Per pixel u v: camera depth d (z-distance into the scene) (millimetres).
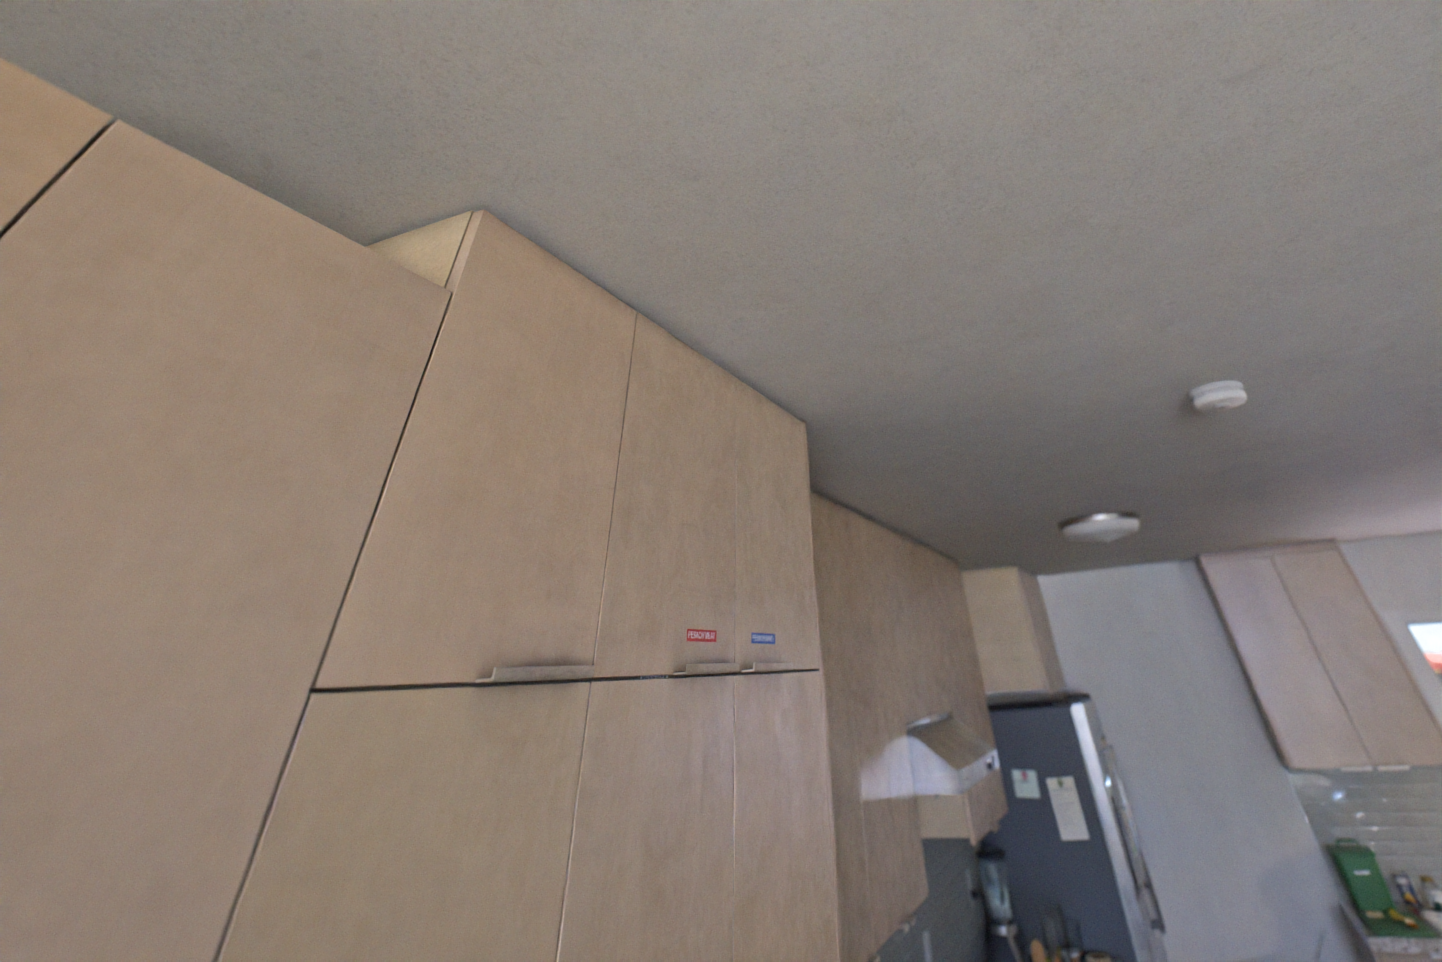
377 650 532
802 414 1538
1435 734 3372
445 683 580
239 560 467
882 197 861
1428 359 1495
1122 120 767
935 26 638
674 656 860
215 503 465
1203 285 1124
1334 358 1453
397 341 637
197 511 454
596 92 681
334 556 524
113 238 460
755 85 687
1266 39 678
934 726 2416
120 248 462
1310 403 1714
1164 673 4129
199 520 454
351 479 556
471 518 650
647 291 1024
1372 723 3477
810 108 719
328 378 565
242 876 416
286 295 555
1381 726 3459
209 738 423
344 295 603
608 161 770
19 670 361
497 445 708
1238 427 1857
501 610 648
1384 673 3569
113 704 389
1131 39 667
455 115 695
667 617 872
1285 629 3825
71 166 453
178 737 410
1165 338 1302
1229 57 696
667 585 894
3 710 352
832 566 2065
